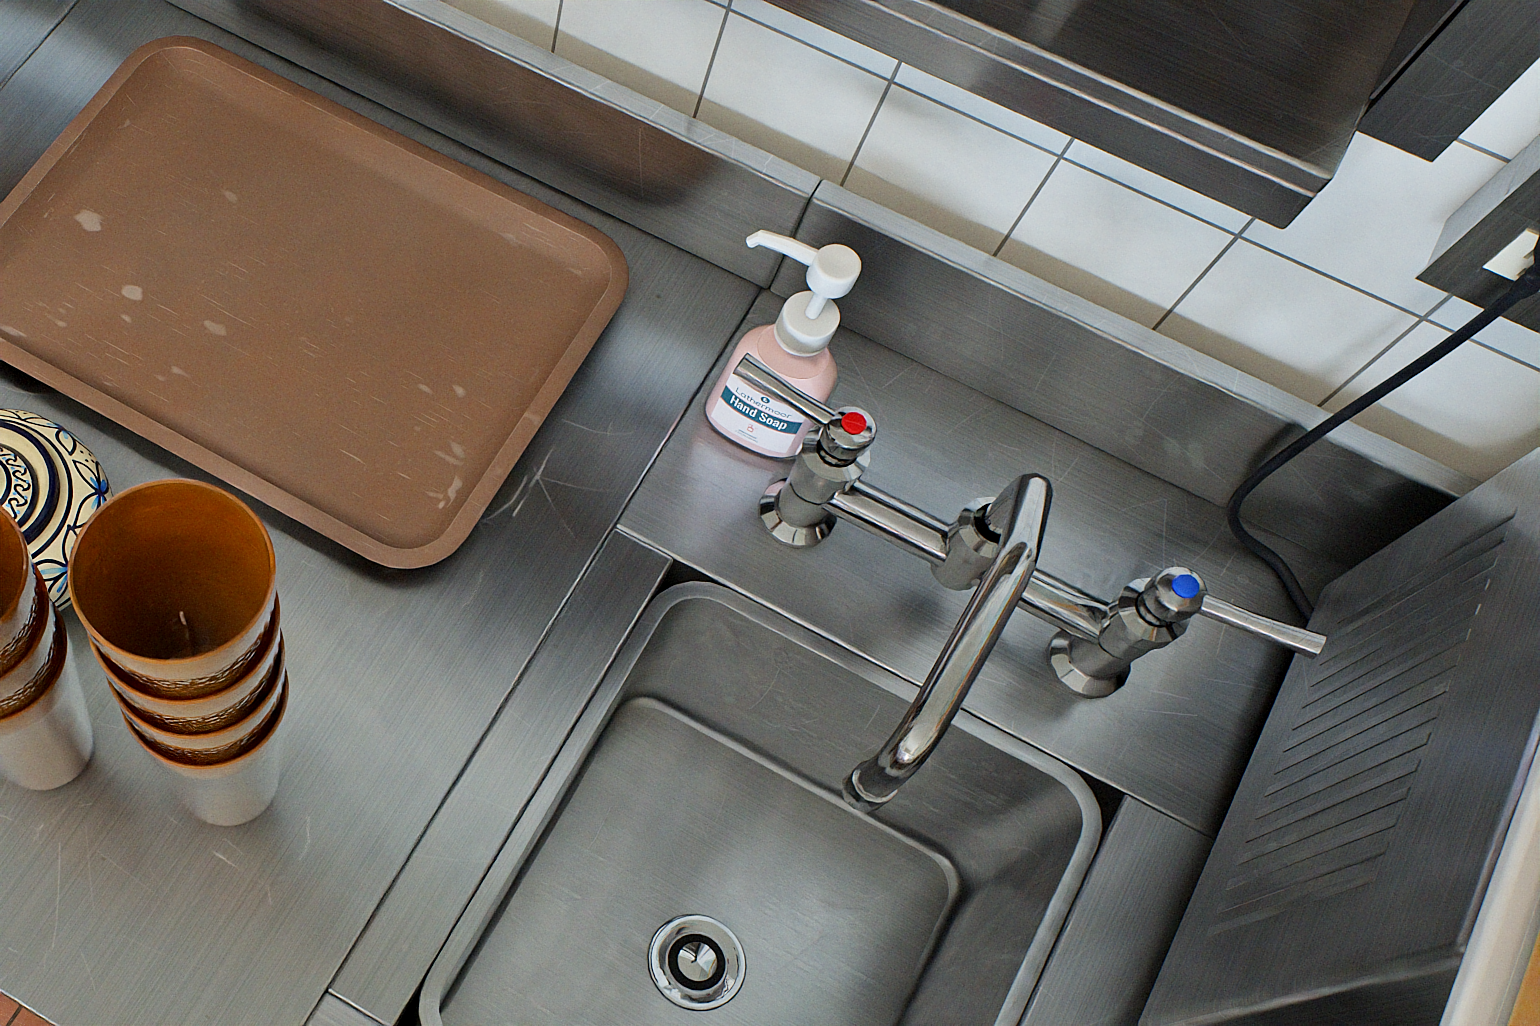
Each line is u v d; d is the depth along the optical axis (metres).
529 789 0.895
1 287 1.015
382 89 1.059
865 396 0.992
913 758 0.721
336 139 1.055
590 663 0.924
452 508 0.950
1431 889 0.627
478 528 0.957
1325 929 0.691
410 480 0.965
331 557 0.949
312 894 0.872
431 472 0.967
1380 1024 0.667
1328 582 0.946
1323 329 0.855
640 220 1.029
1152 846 0.885
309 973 0.856
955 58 0.766
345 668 0.922
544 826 1.051
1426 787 0.676
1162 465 0.959
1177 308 0.898
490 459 0.957
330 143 1.058
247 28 1.083
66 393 0.970
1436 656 0.735
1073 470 0.973
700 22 0.909
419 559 0.928
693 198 0.983
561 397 0.991
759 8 0.877
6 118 1.070
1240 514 0.958
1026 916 0.901
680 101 0.972
